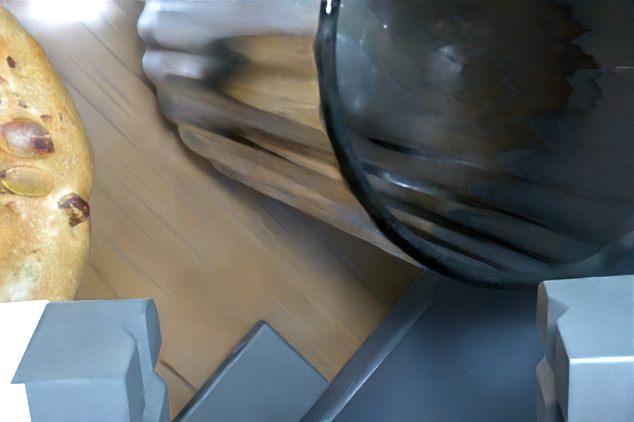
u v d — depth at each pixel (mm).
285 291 265
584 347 100
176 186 252
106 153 245
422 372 249
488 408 226
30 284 216
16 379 100
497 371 232
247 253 261
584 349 100
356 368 267
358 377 265
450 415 233
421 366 251
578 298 108
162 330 256
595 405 100
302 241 265
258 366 261
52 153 213
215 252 258
